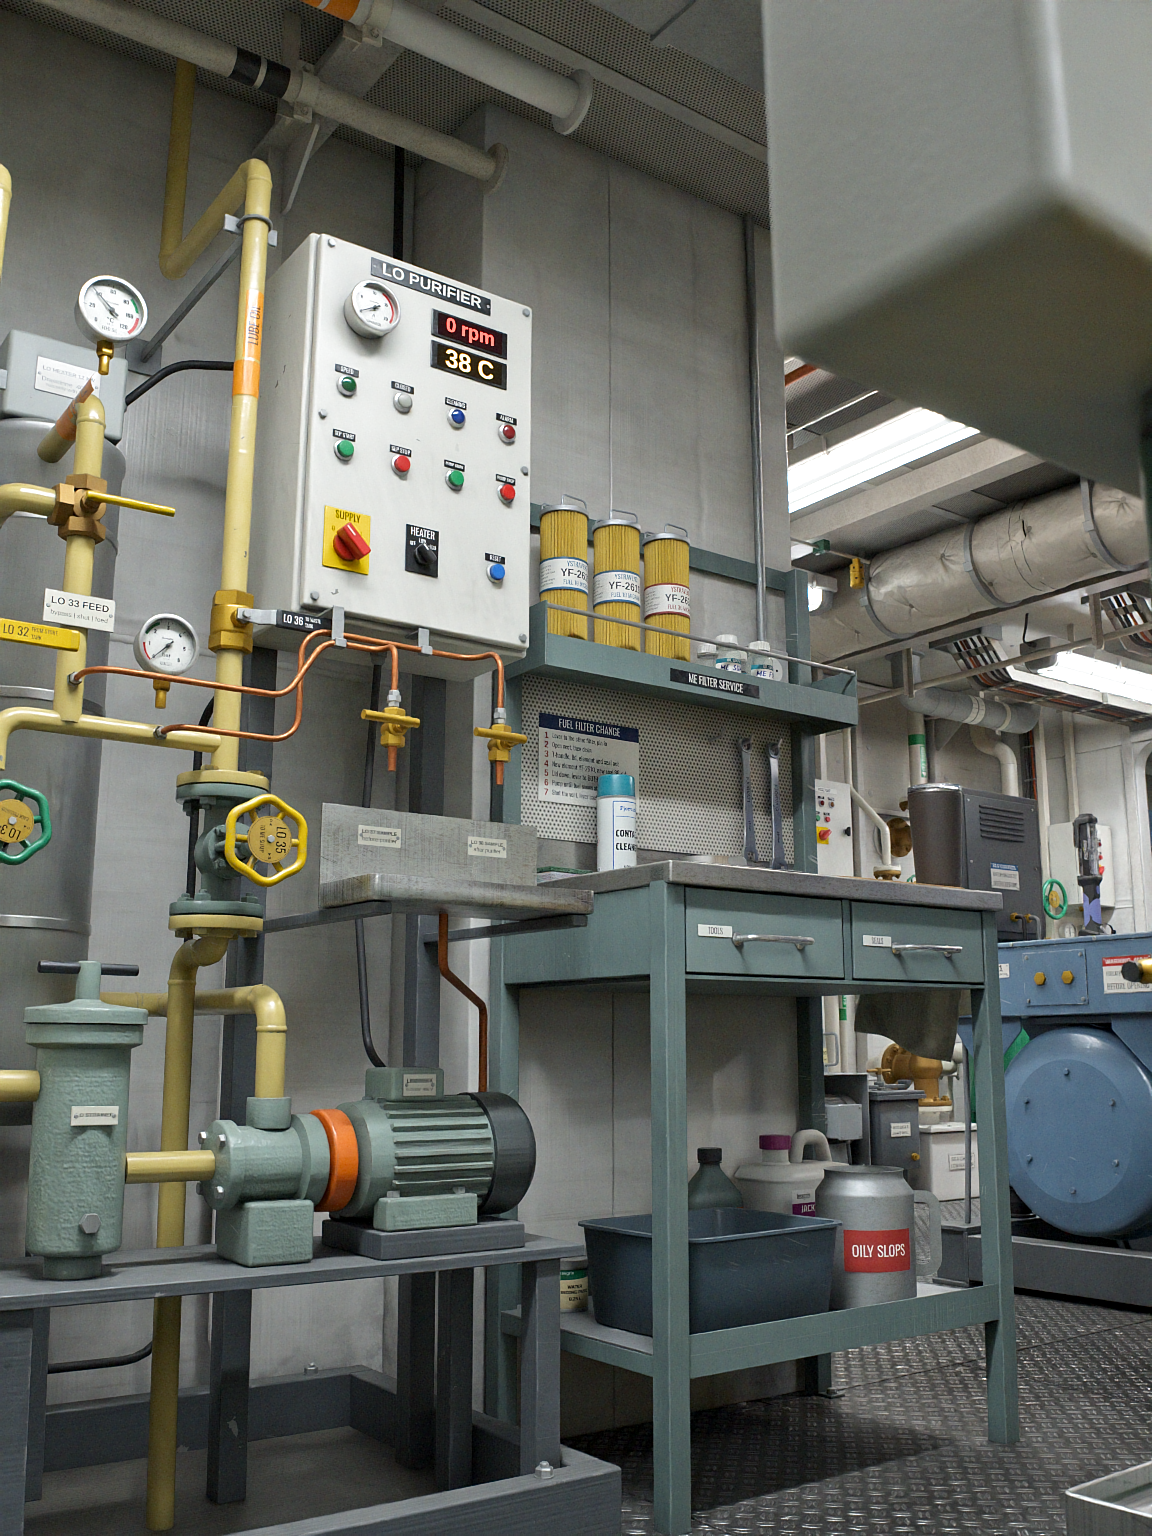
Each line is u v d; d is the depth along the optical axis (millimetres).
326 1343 2186
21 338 1894
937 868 2212
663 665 2285
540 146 2526
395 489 1907
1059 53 231
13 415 1876
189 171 2375
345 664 2405
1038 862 3834
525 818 2248
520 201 2475
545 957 2056
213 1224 2062
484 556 1978
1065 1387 2412
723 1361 1780
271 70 2136
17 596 1824
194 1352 2061
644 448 2556
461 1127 1693
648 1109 2320
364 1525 1449
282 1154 1573
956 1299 2056
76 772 1839
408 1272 1583
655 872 1863
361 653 1993
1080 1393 2367
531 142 2514
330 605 1818
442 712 2129
